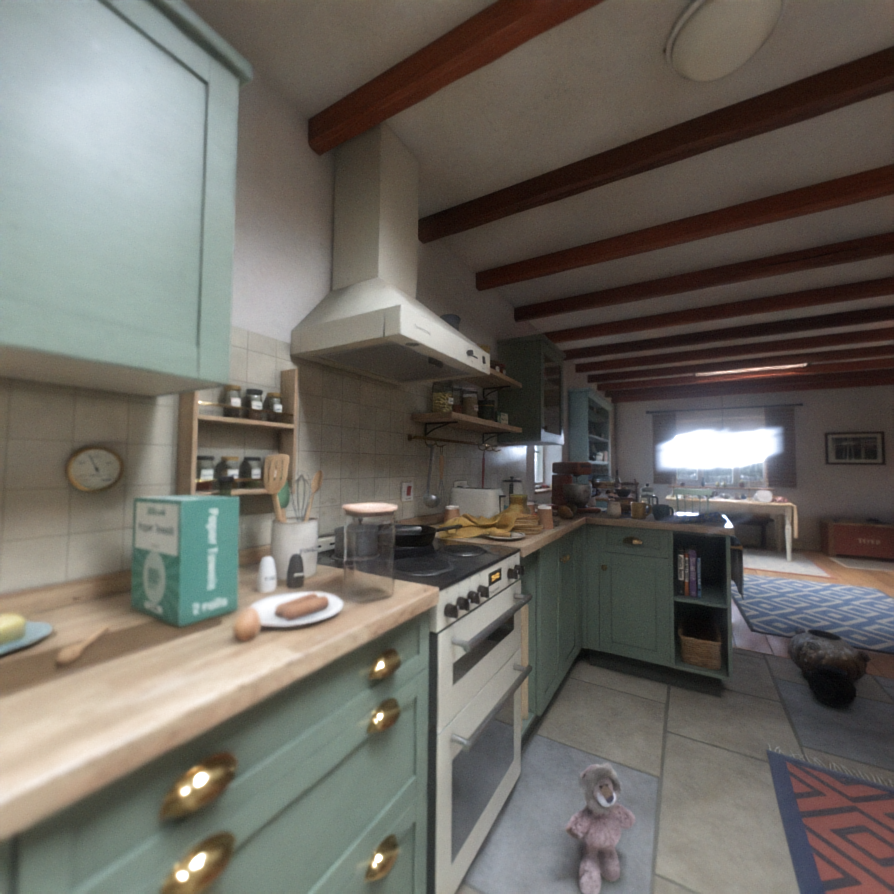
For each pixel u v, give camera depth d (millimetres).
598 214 2007
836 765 1676
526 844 1316
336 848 768
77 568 888
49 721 483
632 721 1957
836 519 5970
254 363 1259
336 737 762
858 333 3662
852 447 5907
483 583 1271
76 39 661
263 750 641
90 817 456
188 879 518
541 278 2696
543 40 1189
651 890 1180
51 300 630
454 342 1398
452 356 1385
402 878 940
